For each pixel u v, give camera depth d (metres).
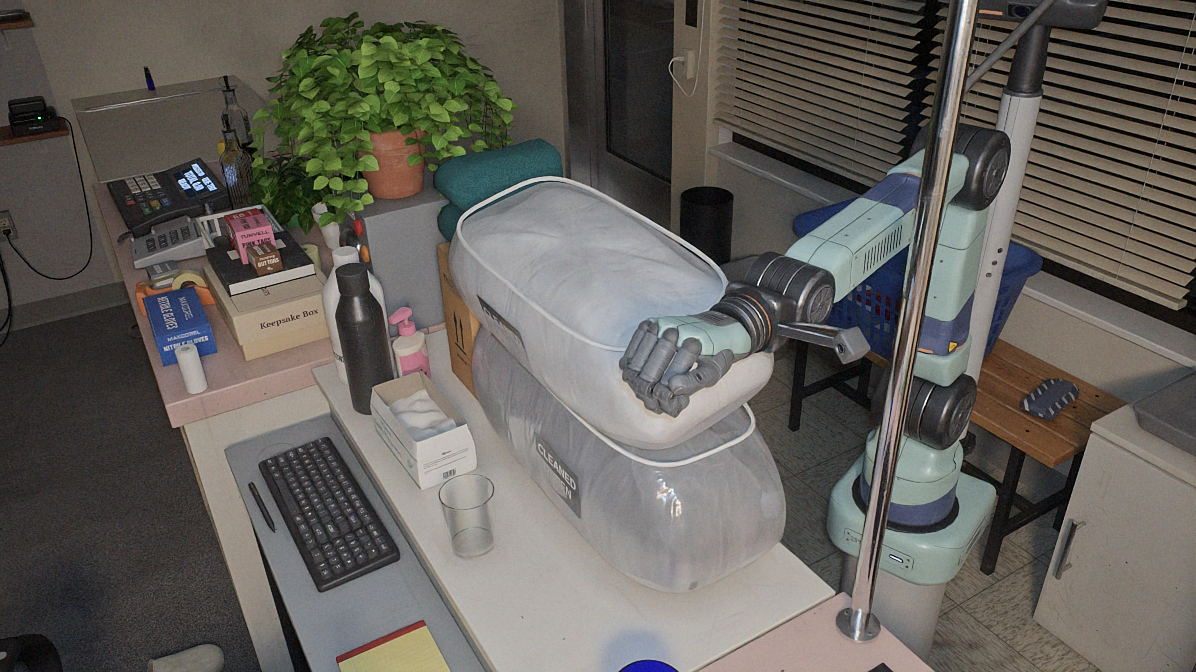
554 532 1.299
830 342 0.840
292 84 1.543
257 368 1.704
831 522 1.470
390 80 1.529
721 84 3.350
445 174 1.434
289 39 3.705
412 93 1.553
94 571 2.451
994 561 2.340
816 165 3.149
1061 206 2.292
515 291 1.110
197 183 2.462
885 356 2.435
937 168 0.819
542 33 4.279
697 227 3.378
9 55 3.237
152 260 2.089
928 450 1.336
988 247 1.362
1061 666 2.107
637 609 1.171
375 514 1.464
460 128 1.599
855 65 2.752
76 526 2.609
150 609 2.328
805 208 3.164
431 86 1.549
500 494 1.374
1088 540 2.009
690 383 0.737
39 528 2.605
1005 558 2.409
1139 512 1.881
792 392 2.860
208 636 2.246
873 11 2.627
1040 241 2.364
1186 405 1.965
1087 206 2.220
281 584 1.360
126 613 2.318
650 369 0.774
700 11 3.262
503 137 1.747
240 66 3.651
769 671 1.082
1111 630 2.024
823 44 2.848
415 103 1.566
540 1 4.206
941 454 1.338
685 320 0.803
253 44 3.642
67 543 2.548
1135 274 2.178
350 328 1.472
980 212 1.149
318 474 1.550
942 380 1.273
